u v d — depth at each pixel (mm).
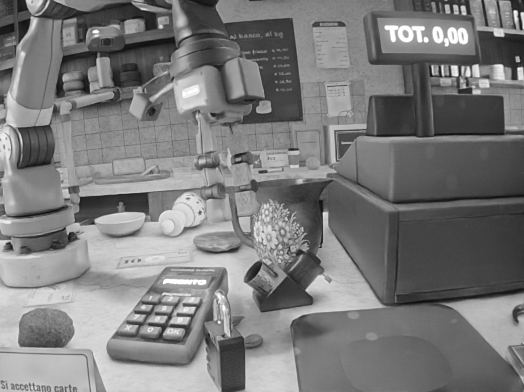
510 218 347
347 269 531
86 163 2694
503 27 1792
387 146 397
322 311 418
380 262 403
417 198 394
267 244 528
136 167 2298
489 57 2017
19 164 583
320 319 368
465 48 360
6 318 477
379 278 407
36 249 599
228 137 380
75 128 2659
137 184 2048
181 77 342
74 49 2306
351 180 591
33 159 594
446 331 308
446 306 340
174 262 647
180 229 807
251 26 2297
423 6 1894
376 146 438
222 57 326
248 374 321
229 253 669
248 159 374
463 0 1974
